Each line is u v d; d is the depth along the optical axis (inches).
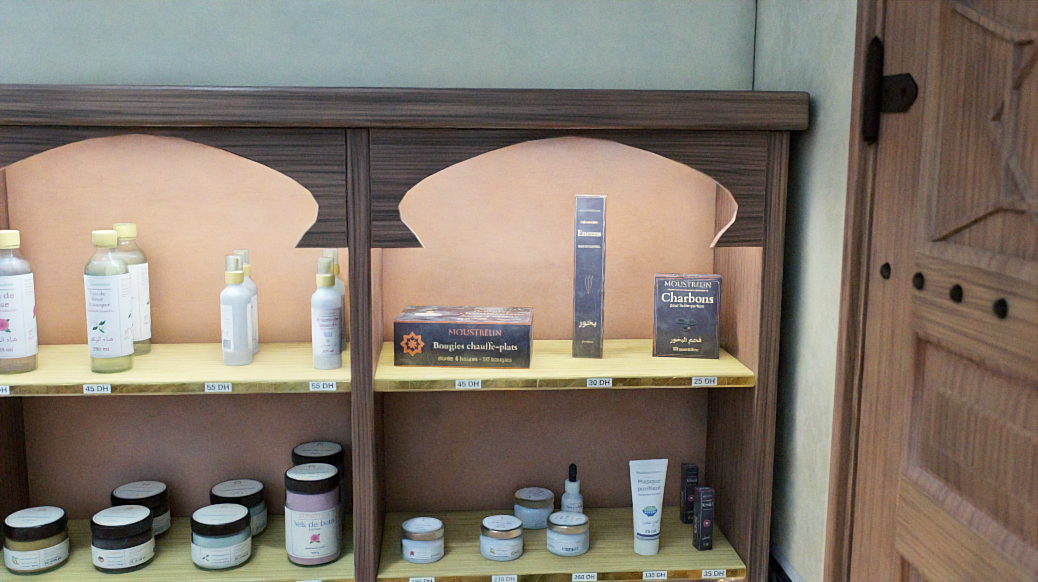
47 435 60.50
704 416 63.42
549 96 49.18
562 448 63.05
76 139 48.97
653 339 57.26
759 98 49.96
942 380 38.72
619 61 60.10
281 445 61.67
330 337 53.56
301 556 54.64
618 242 61.23
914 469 41.05
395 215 50.71
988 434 35.24
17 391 50.96
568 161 60.22
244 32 58.22
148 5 57.60
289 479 54.34
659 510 56.74
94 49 57.77
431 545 55.36
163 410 60.78
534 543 58.27
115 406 60.53
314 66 58.82
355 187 50.34
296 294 60.27
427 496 62.89
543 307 61.53
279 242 59.70
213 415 61.06
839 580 47.38
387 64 59.12
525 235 60.74
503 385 52.81
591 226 55.74
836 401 46.46
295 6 58.20
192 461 61.41
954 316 37.17
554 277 61.28
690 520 61.28
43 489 61.00
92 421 60.57
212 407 60.98
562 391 62.46
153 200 58.77
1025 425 33.21
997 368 34.45
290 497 54.62
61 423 60.44
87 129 48.93
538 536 59.27
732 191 51.81
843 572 47.12
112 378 51.77
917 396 40.76
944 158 38.83
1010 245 34.37
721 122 50.01
